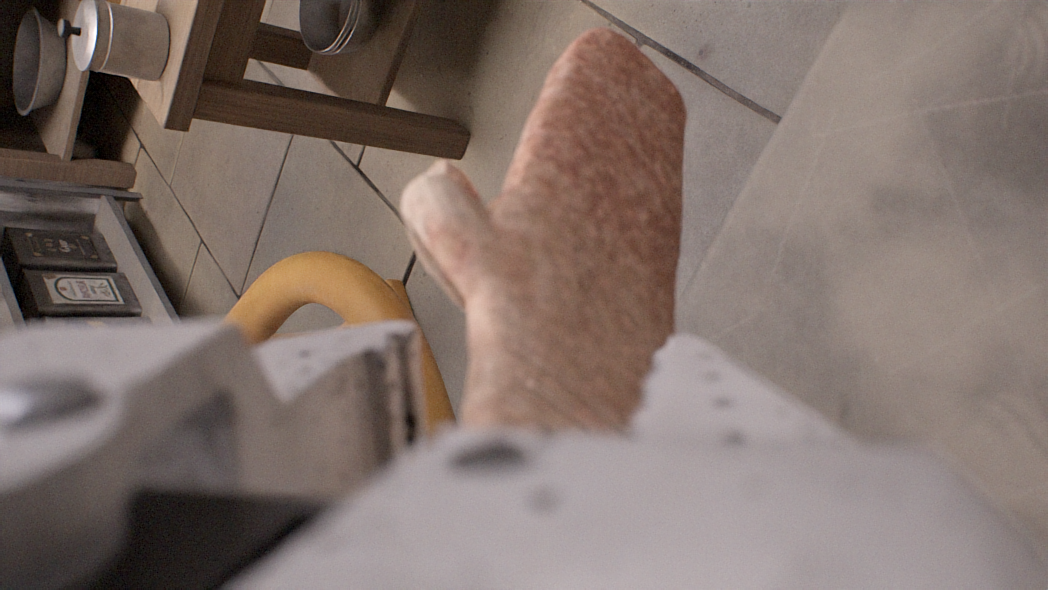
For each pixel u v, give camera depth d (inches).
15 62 114.96
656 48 53.65
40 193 107.17
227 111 53.86
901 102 8.52
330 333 4.54
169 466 2.61
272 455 2.86
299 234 84.44
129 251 103.91
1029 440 7.65
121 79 120.86
